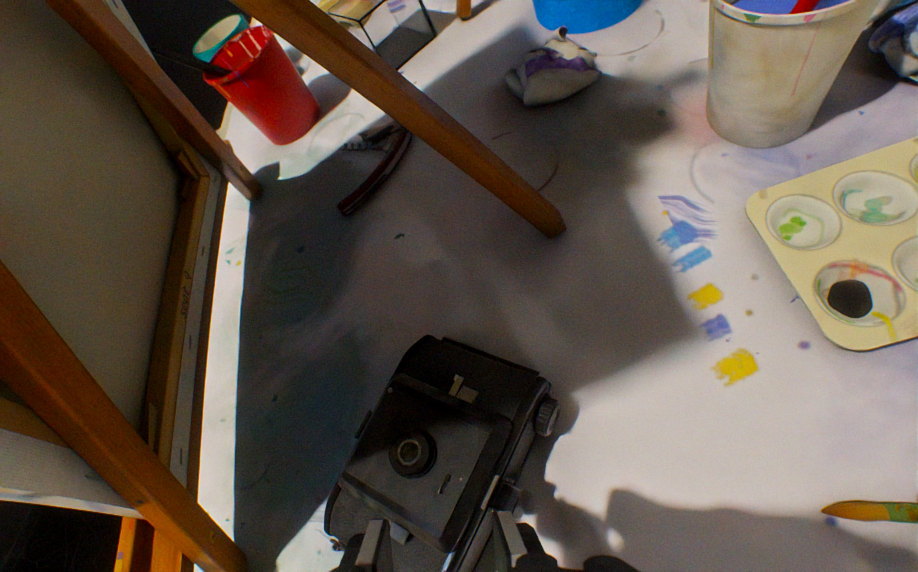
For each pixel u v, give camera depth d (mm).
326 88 557
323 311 381
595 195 338
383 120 478
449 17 535
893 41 275
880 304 227
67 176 234
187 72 1947
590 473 250
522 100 416
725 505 217
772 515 207
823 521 198
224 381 386
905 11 274
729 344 253
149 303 298
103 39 241
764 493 212
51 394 166
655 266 294
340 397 335
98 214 257
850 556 190
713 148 318
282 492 314
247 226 478
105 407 194
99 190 261
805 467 211
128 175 295
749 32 236
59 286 217
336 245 413
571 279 313
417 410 248
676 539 218
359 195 415
